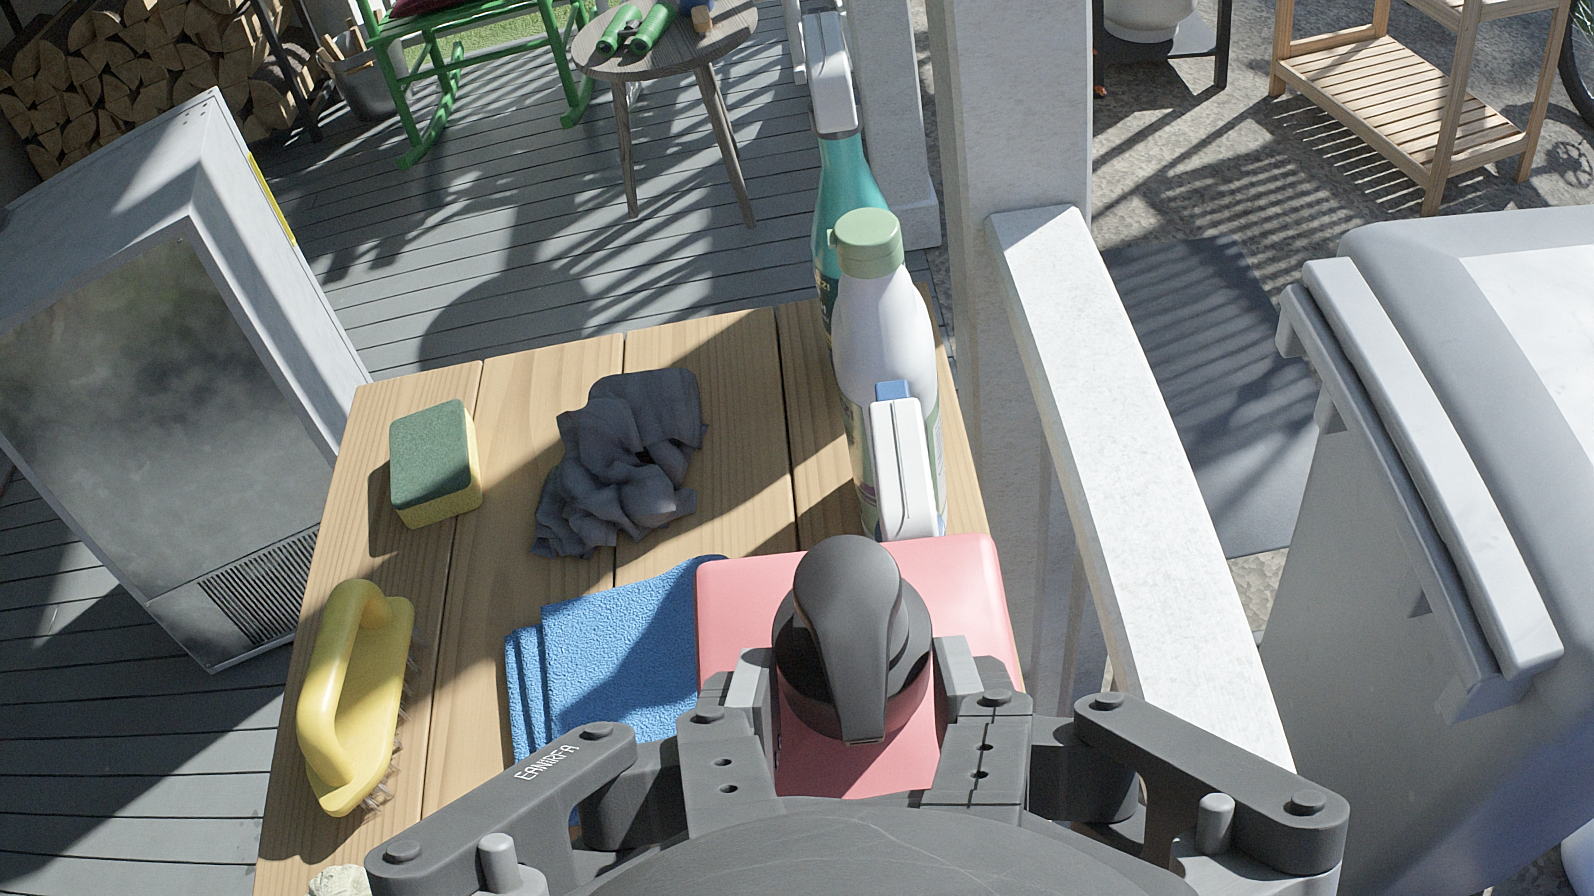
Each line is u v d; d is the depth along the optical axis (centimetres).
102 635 189.3
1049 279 76.9
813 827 8.5
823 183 66.6
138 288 122.9
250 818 158.1
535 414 83.7
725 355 84.4
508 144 282.4
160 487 145.4
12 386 122.3
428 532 77.4
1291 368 184.2
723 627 26.0
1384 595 84.5
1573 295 69.1
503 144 283.0
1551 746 61.1
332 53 302.7
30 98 271.7
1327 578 98.2
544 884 13.7
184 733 171.0
